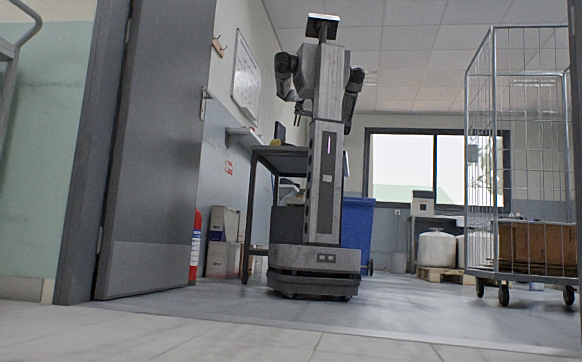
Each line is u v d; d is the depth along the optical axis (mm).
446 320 1787
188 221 2375
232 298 2019
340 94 2394
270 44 5030
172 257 2189
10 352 868
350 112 2728
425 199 7082
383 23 4828
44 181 1583
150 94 1909
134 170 1800
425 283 4442
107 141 1661
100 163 1623
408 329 1493
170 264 2170
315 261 2158
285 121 6128
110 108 1673
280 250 2205
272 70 5185
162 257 2080
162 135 2035
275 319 1505
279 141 3058
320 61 2401
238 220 3533
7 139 1642
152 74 1919
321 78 2382
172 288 2266
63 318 1257
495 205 2575
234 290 2388
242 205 4126
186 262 2366
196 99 2421
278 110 5620
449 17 4622
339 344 1167
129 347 976
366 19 4776
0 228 1581
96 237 1639
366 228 5383
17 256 1549
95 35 1642
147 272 1940
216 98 3310
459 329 1573
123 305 1556
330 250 2184
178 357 921
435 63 5724
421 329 1513
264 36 4732
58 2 1713
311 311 1770
